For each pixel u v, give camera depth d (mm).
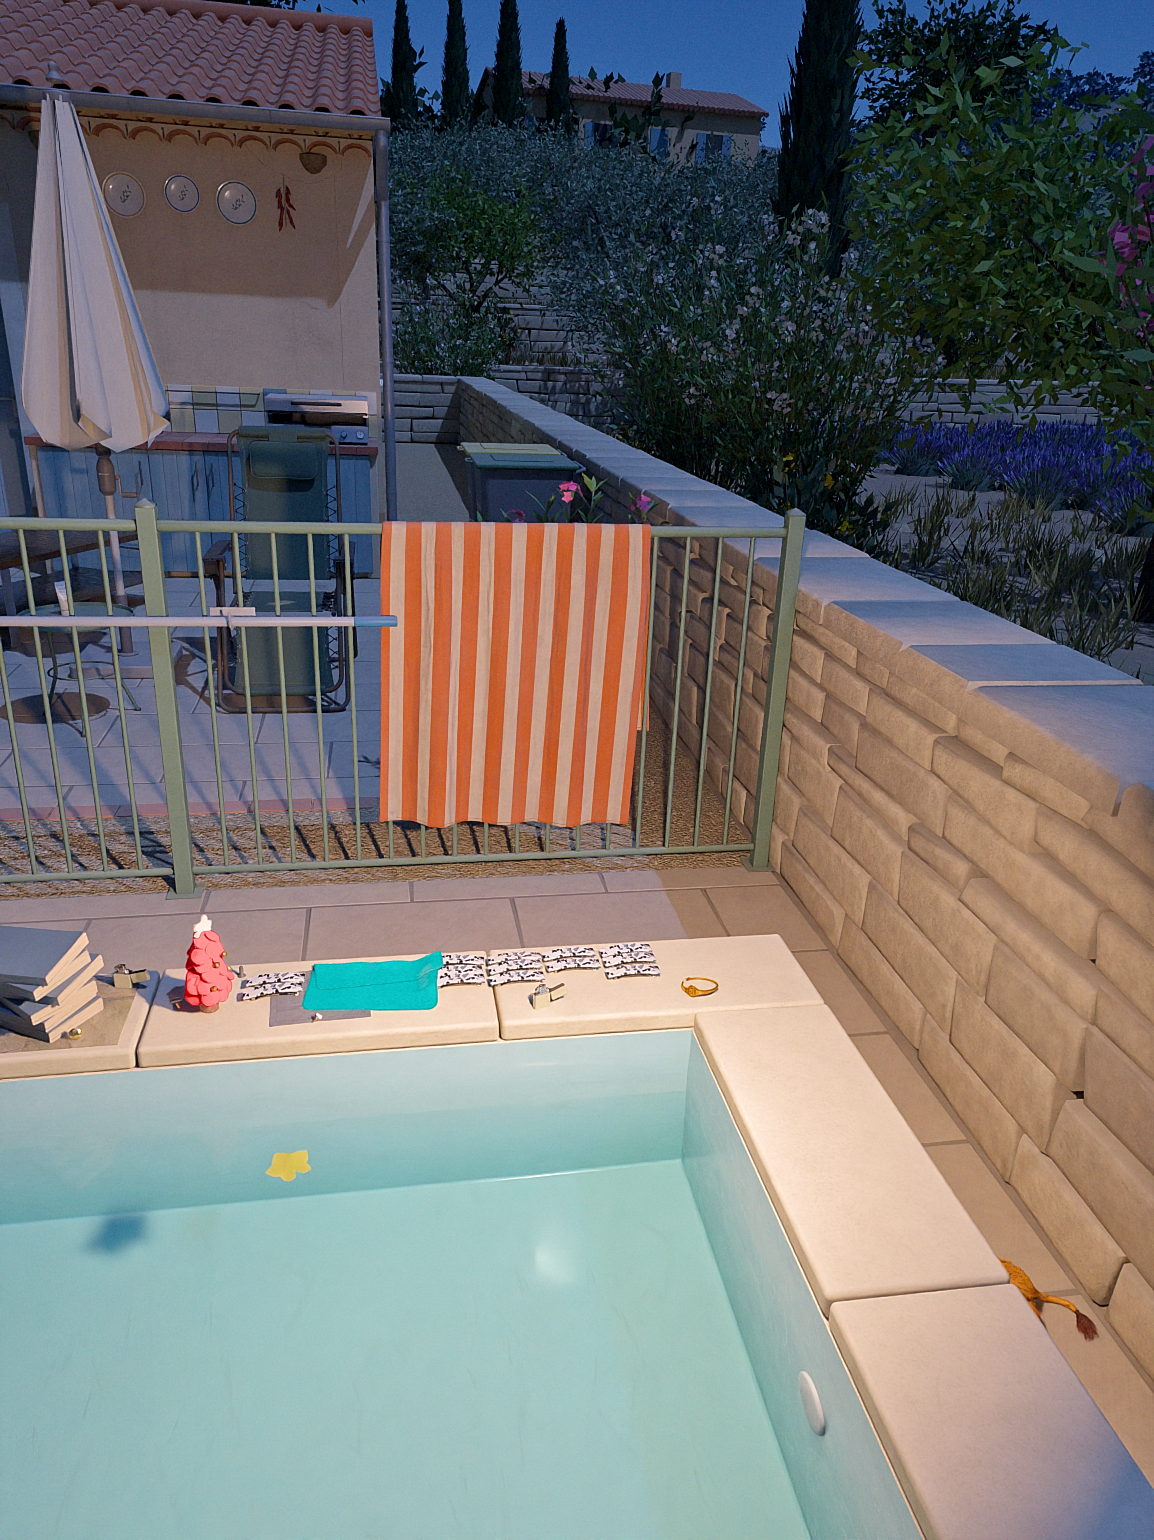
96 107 6697
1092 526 11148
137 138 7085
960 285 7148
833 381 8594
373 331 7703
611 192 21109
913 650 2668
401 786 3386
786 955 2160
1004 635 2849
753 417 8944
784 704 3492
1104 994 2011
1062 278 6520
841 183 18538
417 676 3261
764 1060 1843
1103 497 12504
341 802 4073
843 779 3092
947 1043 2578
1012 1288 1424
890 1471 1237
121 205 7187
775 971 2104
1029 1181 2252
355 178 7358
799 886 3459
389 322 7743
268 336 7604
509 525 3154
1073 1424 1252
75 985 1834
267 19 10184
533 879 3564
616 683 3376
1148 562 7401
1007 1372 1309
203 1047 1833
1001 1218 2258
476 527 3137
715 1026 1929
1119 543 9793
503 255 21648
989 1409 1264
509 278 21563
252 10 10151
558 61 47730
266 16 10176
